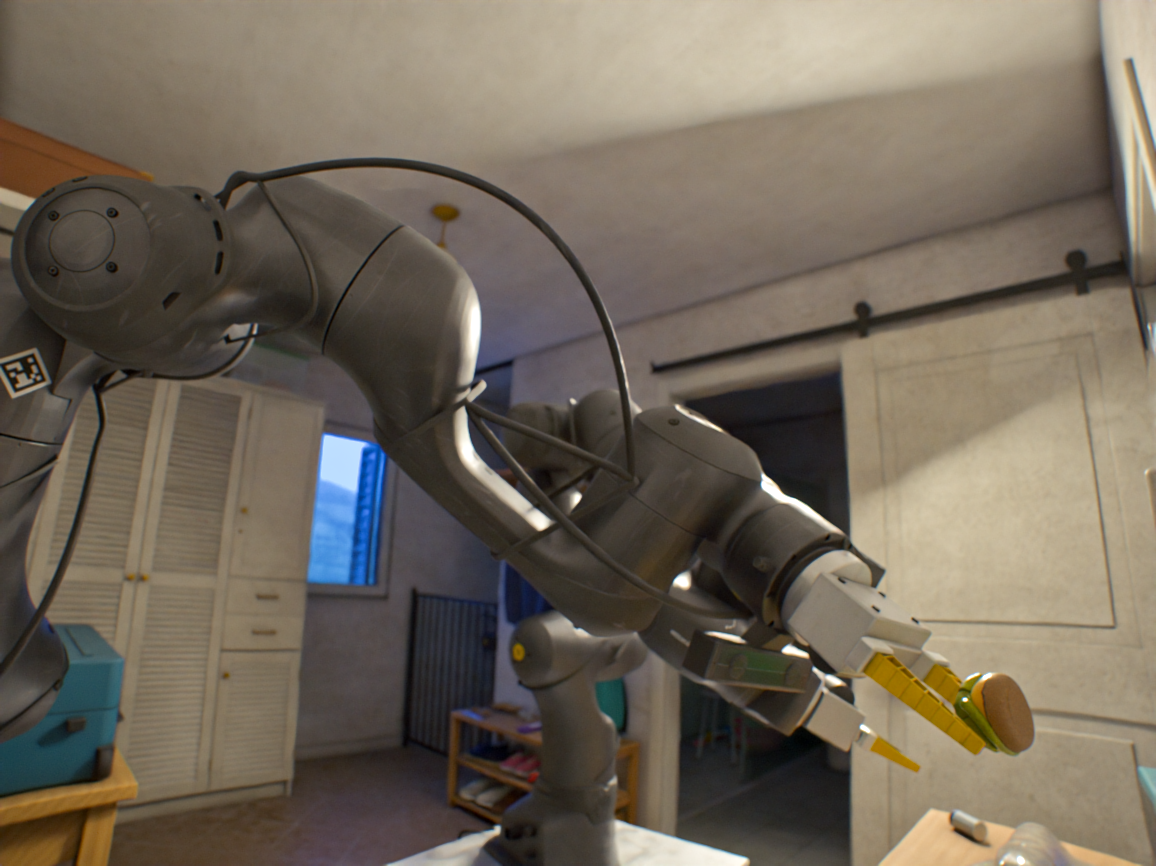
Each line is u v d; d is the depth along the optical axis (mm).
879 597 414
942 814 884
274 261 386
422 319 402
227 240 358
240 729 2734
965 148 1717
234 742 2703
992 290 1994
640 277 2713
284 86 1608
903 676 326
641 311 3070
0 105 1660
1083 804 1435
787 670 461
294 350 3786
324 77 1579
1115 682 1445
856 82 1516
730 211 2168
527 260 2605
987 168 1795
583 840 816
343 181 2064
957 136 1671
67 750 980
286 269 388
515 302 3029
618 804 2492
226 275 357
